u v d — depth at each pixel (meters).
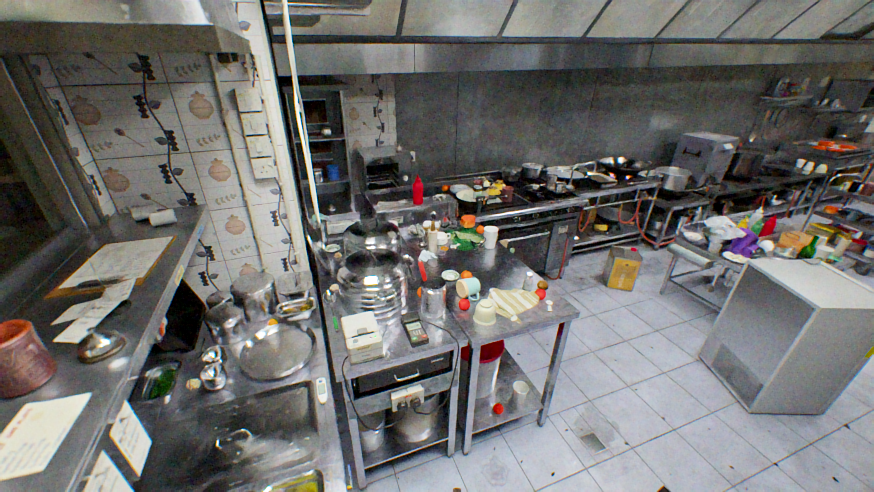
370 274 1.590
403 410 1.531
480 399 2.079
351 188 2.854
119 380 0.710
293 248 1.826
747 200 4.893
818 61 3.650
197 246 1.659
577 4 2.326
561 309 1.712
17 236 1.280
